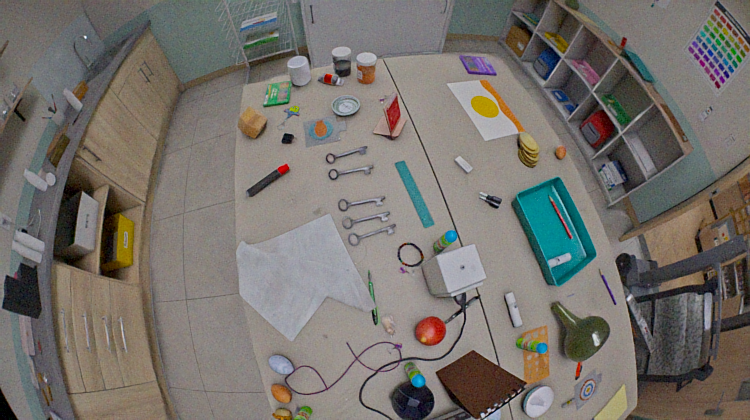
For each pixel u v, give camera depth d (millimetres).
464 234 646
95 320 501
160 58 1353
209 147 1570
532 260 621
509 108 872
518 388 299
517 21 2100
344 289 565
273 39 1567
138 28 994
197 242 1272
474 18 2100
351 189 682
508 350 513
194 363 948
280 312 529
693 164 815
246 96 821
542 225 666
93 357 379
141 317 859
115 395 379
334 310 545
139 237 1075
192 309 1093
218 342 1038
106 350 486
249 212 633
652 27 798
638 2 796
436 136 779
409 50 1989
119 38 977
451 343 523
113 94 847
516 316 532
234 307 1142
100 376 358
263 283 555
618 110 1410
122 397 415
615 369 449
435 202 681
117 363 515
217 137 1611
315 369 478
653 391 588
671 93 876
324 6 1387
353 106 801
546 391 441
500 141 793
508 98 898
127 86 983
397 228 643
